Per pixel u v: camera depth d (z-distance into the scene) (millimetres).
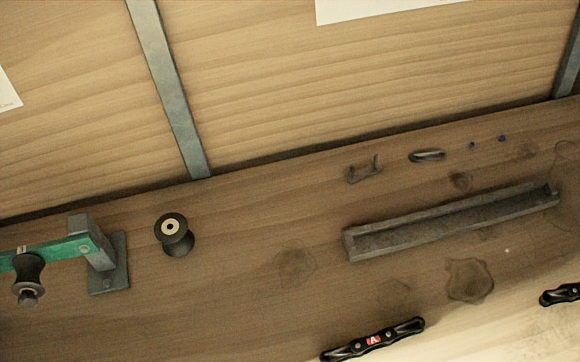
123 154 1007
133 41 811
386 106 1069
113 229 1027
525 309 871
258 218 1018
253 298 929
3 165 946
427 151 1074
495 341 846
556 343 829
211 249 989
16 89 818
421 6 882
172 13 789
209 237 1003
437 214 974
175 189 1069
